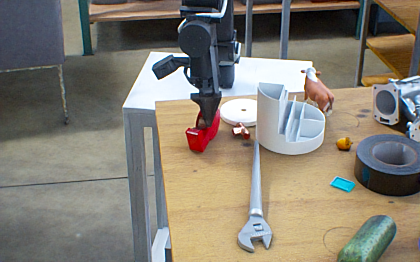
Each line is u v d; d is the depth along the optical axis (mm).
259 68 1829
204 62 1325
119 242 2353
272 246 1132
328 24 3964
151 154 2815
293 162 1340
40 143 2888
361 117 1486
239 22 3991
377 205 1224
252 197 1203
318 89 1453
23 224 2436
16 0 2670
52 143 2888
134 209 1816
